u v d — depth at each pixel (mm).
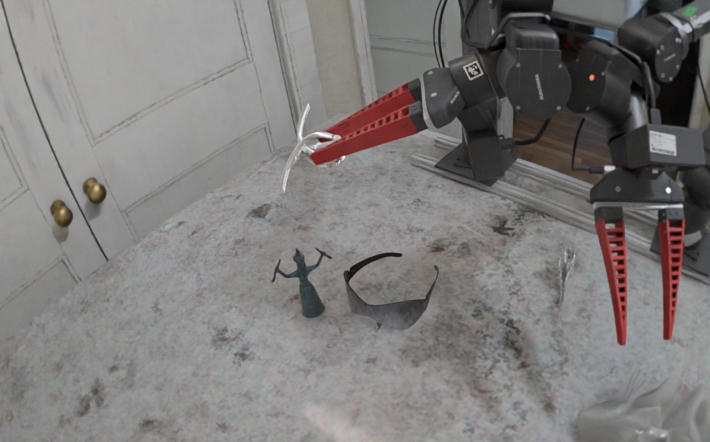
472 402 496
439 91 395
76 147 831
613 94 332
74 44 747
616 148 370
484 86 388
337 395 537
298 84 1220
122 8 797
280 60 1174
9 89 663
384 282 680
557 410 459
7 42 621
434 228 759
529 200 753
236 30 1041
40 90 720
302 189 913
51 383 586
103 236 950
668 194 345
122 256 829
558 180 780
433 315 614
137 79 895
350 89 1416
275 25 1114
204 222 876
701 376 421
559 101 327
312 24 1204
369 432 489
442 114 380
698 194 515
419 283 666
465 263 683
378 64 2550
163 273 770
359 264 669
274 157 1038
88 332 673
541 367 512
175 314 686
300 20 1144
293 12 1116
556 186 790
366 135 425
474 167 432
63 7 692
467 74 387
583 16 2176
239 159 1198
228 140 1141
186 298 712
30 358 631
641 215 672
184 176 1084
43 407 546
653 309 532
